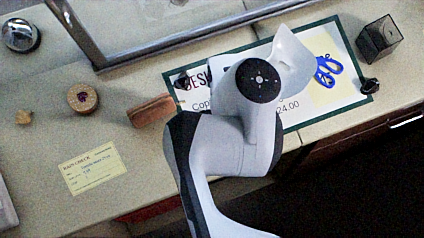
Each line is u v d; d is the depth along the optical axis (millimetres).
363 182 2031
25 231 925
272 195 1966
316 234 1977
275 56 1016
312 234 1974
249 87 553
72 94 951
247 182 1837
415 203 2056
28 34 927
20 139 941
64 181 946
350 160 2032
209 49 1018
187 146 555
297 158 1390
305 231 1971
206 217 509
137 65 991
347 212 2007
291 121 1028
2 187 901
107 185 957
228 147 579
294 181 1986
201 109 1001
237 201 1942
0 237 917
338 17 1069
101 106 971
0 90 945
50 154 947
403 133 1840
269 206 1960
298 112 1032
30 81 955
